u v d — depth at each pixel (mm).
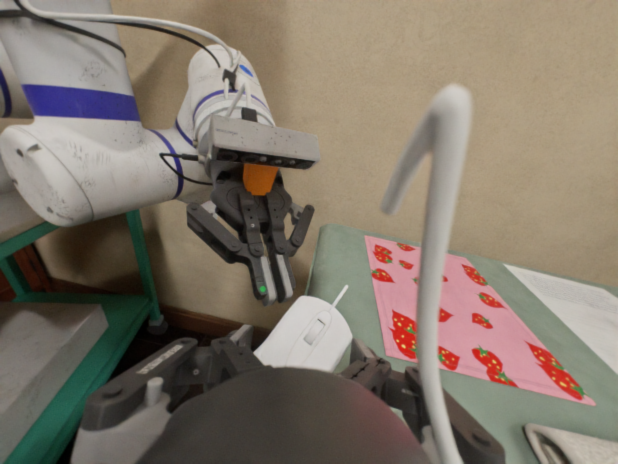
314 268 368
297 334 156
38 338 544
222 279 827
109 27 214
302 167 204
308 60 492
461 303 336
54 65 192
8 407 430
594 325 351
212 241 190
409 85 490
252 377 50
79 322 596
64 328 576
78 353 590
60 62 192
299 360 144
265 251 744
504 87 470
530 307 362
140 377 83
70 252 865
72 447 610
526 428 190
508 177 548
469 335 282
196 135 243
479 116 499
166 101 569
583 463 156
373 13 444
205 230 183
